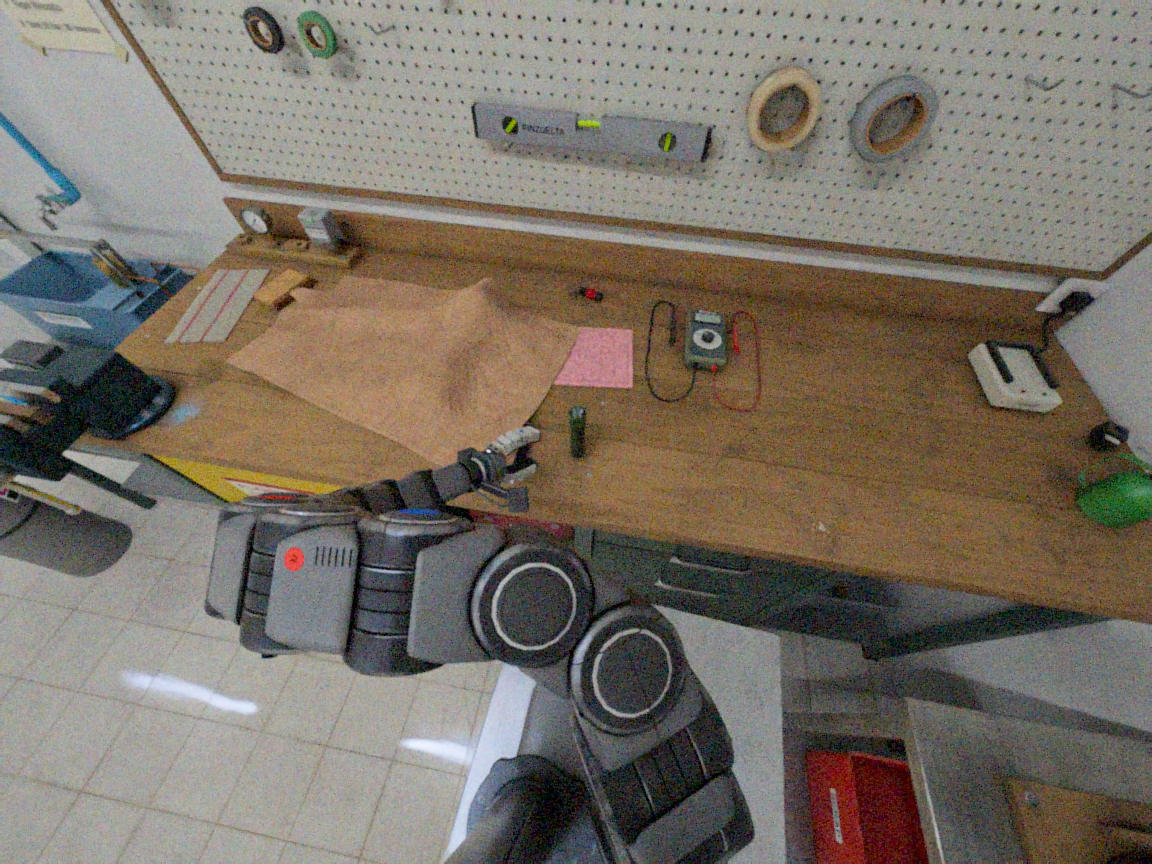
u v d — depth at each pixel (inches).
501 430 31.43
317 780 46.94
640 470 29.87
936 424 32.75
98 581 58.29
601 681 7.30
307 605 7.13
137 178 42.85
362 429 31.31
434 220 41.15
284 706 50.71
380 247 43.80
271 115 34.76
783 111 28.90
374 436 30.98
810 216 34.21
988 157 29.09
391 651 6.88
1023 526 28.12
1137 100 25.58
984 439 32.05
